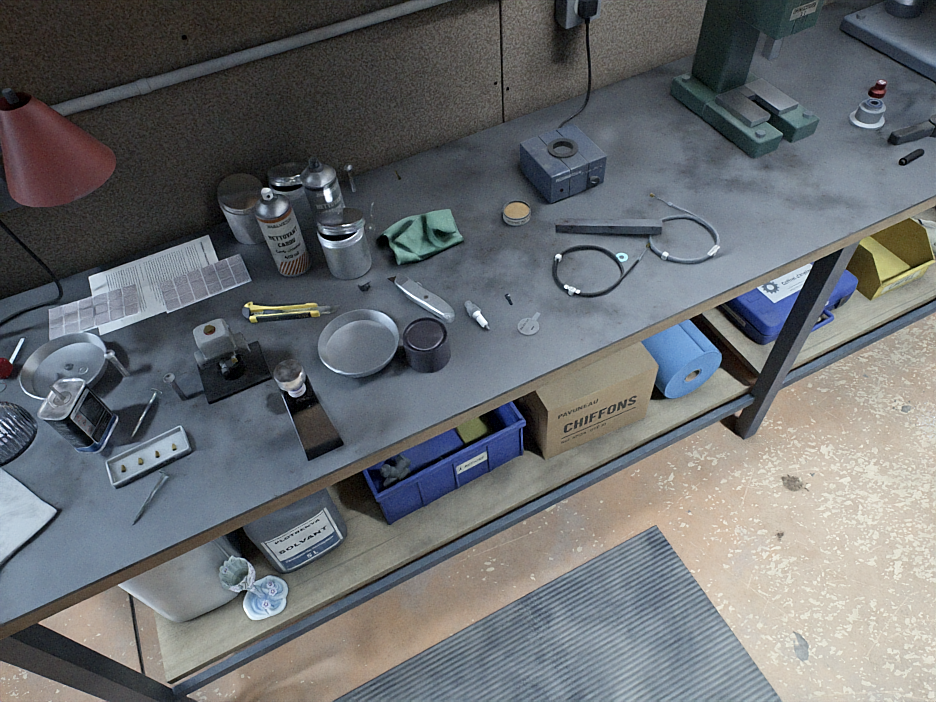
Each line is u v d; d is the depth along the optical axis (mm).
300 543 1520
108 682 1248
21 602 941
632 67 1618
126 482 1037
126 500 1025
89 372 1161
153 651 1736
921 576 1726
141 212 1311
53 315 1266
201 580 1440
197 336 1062
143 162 1244
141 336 1224
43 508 1014
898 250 2070
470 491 1702
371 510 1689
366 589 1596
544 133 1517
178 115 1212
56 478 1056
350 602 1580
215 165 1310
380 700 1626
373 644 1709
